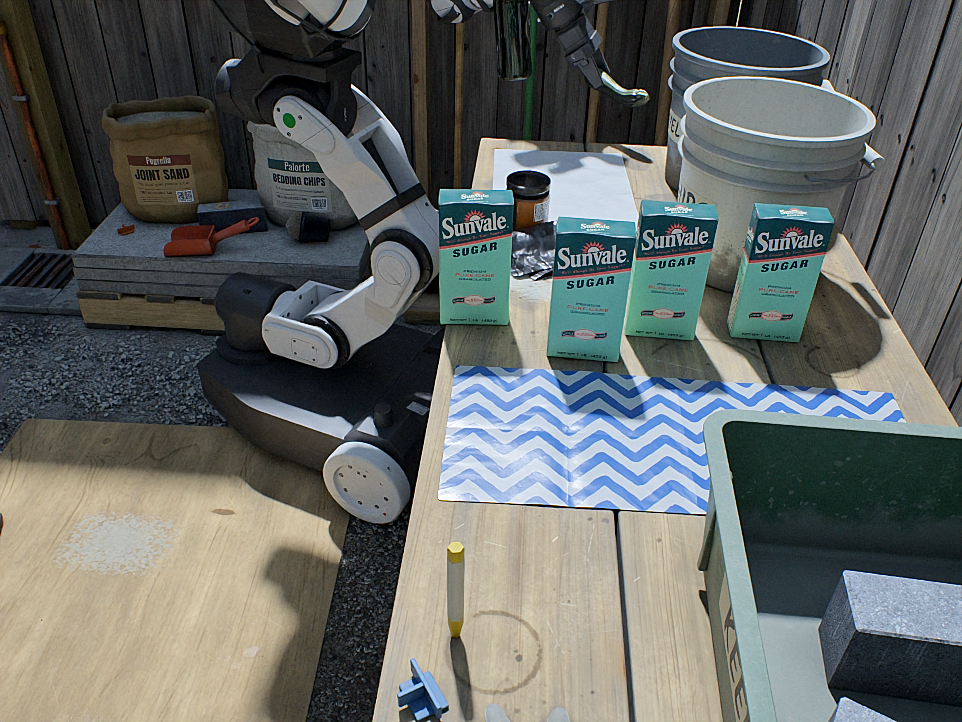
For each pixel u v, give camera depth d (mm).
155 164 2338
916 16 1226
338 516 1863
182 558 1753
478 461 869
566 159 1529
